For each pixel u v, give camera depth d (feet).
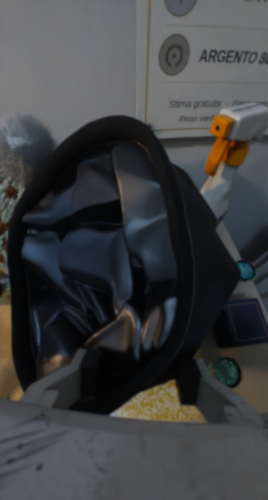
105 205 0.431
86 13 0.569
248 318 0.705
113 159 0.356
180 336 0.218
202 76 0.754
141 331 0.318
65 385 0.248
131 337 0.322
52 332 0.416
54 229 0.491
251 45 0.672
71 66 0.693
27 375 0.394
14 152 0.562
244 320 0.701
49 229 0.495
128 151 0.353
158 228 0.338
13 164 0.591
